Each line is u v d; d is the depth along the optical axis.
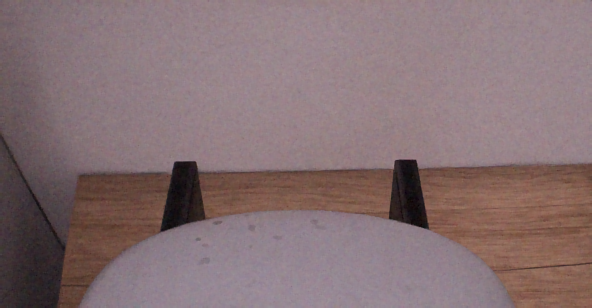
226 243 0.090
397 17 0.430
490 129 0.542
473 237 0.533
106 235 0.482
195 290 0.084
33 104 0.442
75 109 0.454
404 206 0.120
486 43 0.460
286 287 0.084
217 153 0.519
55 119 0.459
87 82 0.434
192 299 0.083
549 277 0.520
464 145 0.555
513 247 0.532
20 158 0.488
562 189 0.575
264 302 0.082
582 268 0.529
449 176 0.565
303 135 0.515
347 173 0.552
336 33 0.434
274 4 0.406
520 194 0.565
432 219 0.537
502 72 0.487
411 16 0.431
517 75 0.492
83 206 0.493
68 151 0.490
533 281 0.516
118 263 0.094
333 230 0.094
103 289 0.090
